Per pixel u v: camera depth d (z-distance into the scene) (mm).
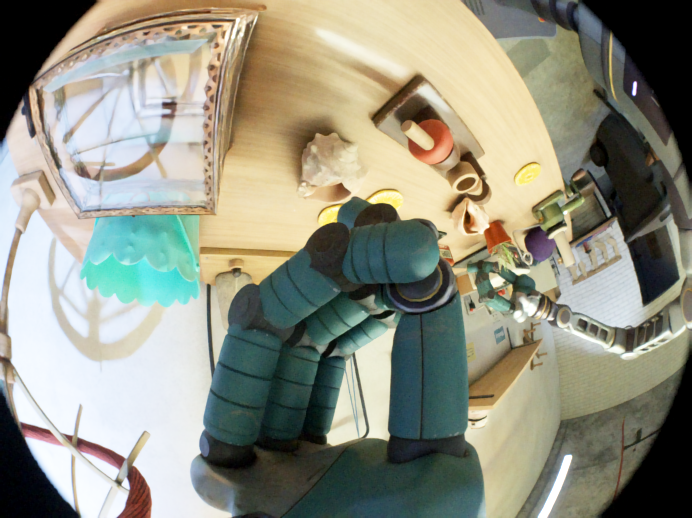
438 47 128
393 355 97
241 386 88
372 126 225
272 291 102
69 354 240
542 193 400
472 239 619
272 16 90
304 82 161
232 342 97
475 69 145
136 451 138
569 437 1215
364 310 127
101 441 196
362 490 53
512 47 497
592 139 935
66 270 301
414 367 83
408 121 132
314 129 218
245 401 87
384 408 650
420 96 171
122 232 163
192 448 348
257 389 92
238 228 364
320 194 278
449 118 197
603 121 649
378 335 156
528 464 934
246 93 157
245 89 152
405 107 184
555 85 613
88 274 172
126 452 232
